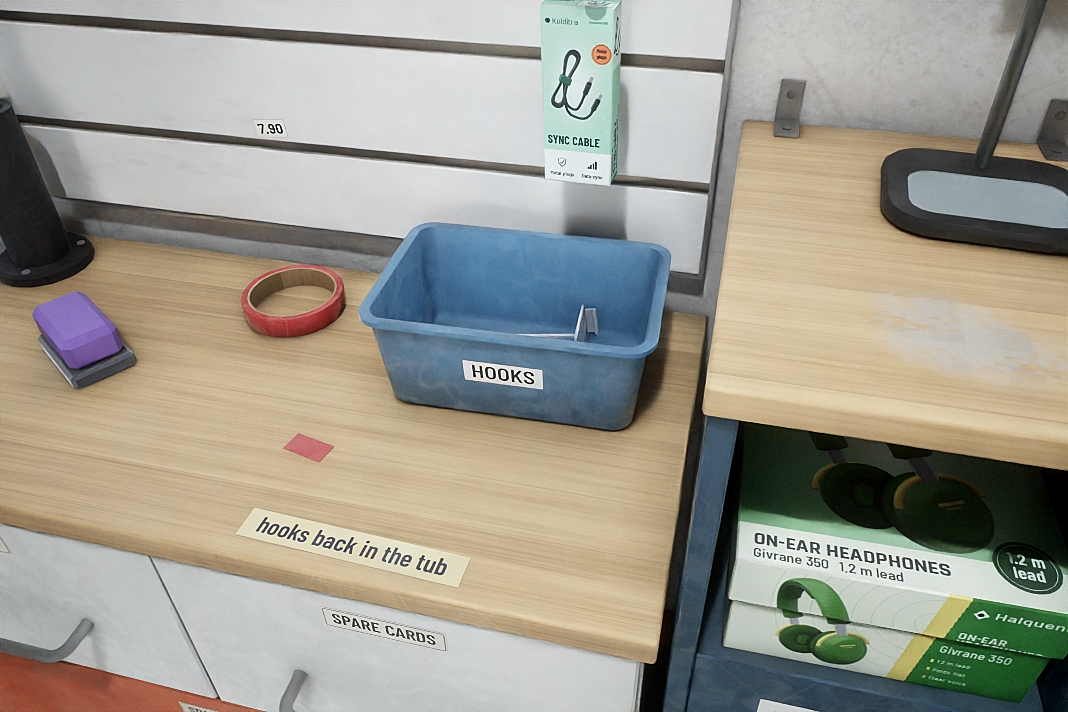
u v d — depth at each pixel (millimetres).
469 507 568
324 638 584
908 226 498
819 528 502
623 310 701
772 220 516
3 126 726
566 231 729
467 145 701
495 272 707
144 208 832
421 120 697
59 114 787
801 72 616
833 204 531
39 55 751
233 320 746
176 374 686
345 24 661
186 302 769
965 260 476
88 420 643
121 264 824
